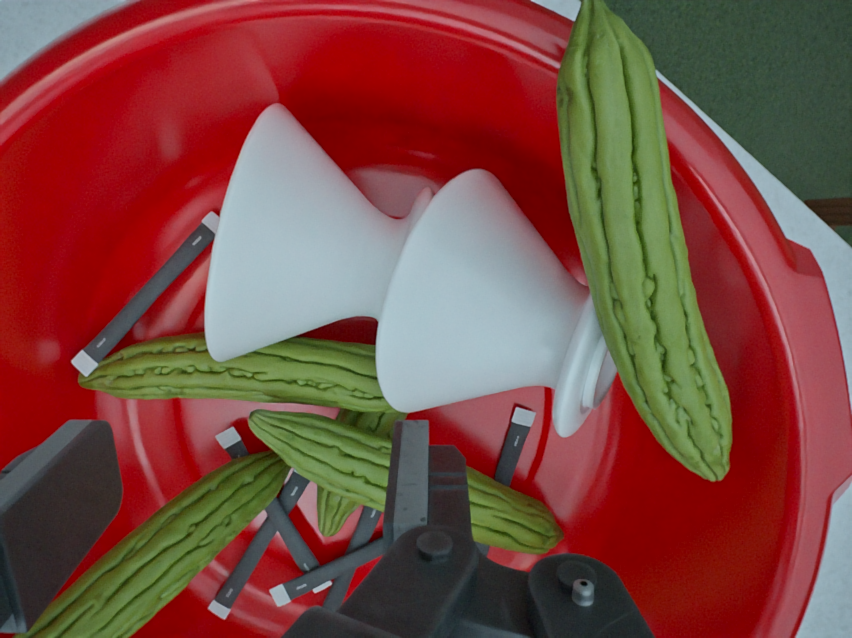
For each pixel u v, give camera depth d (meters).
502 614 0.085
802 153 1.176
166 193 0.351
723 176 0.228
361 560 0.382
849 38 1.146
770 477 0.260
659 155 0.200
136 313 0.354
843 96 1.160
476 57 0.239
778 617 0.253
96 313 0.365
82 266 0.335
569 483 0.390
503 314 0.268
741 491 0.278
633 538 0.352
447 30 0.226
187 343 0.341
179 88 0.263
